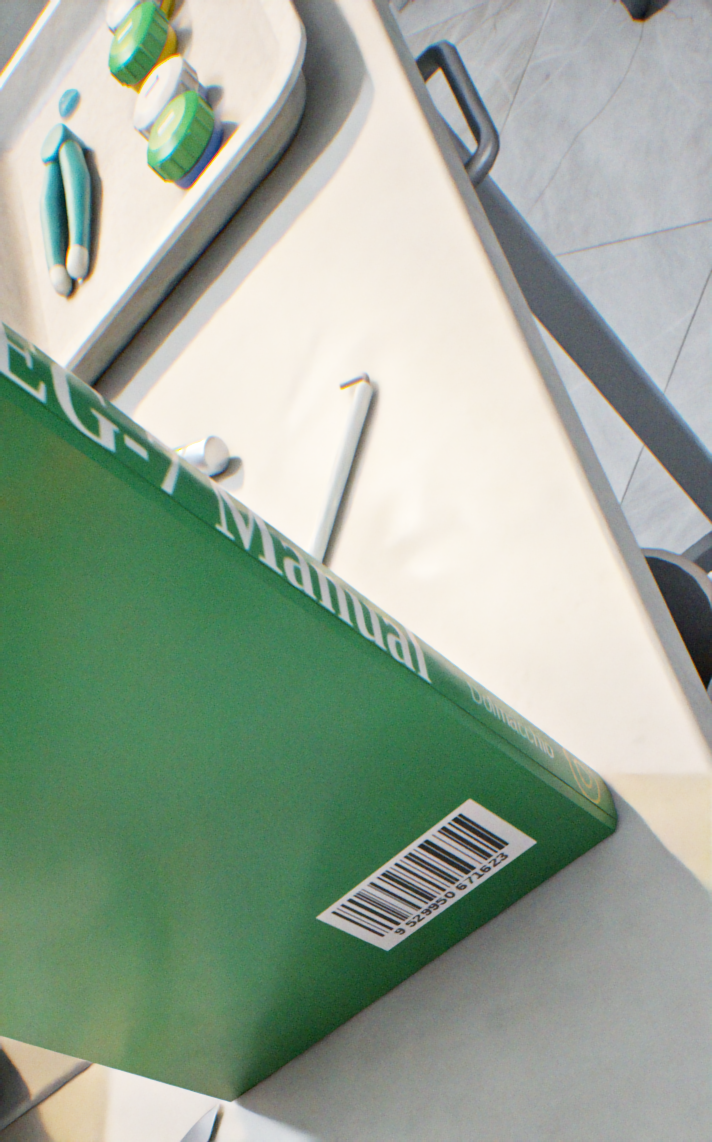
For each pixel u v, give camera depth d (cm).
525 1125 31.7
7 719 24.4
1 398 19.2
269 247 50.9
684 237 142.8
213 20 58.6
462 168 47.0
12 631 22.7
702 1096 28.7
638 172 150.5
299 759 27.2
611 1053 30.6
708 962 29.5
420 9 191.1
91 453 20.3
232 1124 39.0
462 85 55.7
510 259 82.8
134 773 26.4
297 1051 37.5
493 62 175.3
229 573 22.8
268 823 28.7
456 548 38.9
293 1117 37.3
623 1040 30.5
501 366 39.7
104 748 25.6
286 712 26.0
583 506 35.8
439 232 43.6
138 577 22.4
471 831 30.7
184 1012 34.3
